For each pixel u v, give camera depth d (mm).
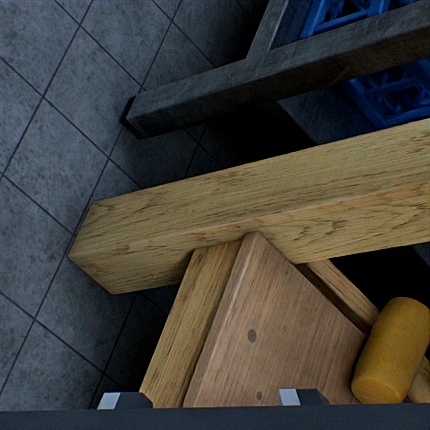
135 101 1285
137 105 1276
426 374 1227
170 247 1122
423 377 1131
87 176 1243
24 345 1151
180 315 1059
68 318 1195
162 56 1352
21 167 1182
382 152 974
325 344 1090
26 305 1160
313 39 1125
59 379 1176
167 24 1366
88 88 1263
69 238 1212
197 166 1366
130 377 1243
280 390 222
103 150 1265
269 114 1191
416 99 1339
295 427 153
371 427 152
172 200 1139
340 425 153
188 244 1107
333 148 1022
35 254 1178
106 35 1294
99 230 1194
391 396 1078
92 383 1205
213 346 988
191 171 1357
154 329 1278
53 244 1196
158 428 153
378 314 1183
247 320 1019
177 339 1040
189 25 1393
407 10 1052
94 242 1186
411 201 943
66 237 1210
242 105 1193
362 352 1104
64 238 1208
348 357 1112
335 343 1101
